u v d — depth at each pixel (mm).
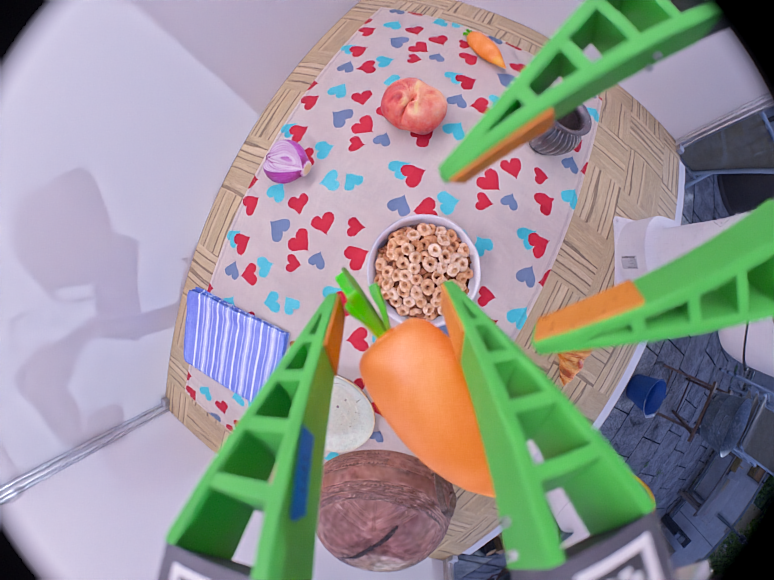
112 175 183
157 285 351
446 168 54
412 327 86
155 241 310
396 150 351
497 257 344
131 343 324
